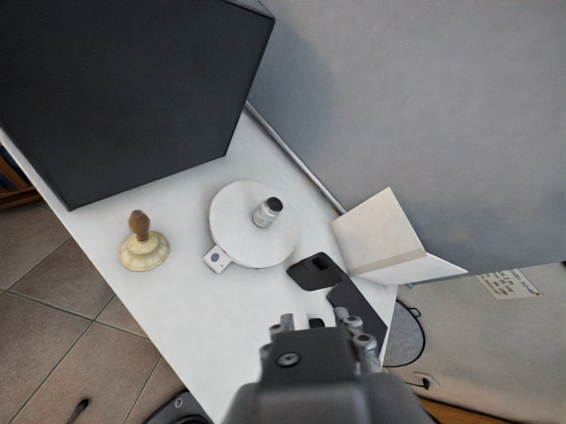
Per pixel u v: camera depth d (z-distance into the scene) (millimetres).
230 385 330
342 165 603
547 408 709
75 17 173
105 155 301
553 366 634
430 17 363
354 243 584
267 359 66
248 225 461
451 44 362
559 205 374
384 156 519
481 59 350
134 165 360
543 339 616
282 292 461
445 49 370
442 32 362
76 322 723
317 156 641
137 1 192
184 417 702
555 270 524
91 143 271
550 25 296
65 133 239
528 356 666
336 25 452
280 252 468
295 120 629
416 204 526
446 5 345
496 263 479
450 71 379
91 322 742
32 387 612
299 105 597
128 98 259
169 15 219
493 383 795
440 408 1010
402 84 430
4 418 565
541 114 338
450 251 529
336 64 488
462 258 520
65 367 661
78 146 262
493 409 854
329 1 440
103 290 802
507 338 680
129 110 272
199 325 350
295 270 461
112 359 722
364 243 554
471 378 848
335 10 441
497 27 325
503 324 667
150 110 295
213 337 351
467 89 376
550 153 352
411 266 490
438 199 490
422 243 565
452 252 528
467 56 358
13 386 597
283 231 505
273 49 566
